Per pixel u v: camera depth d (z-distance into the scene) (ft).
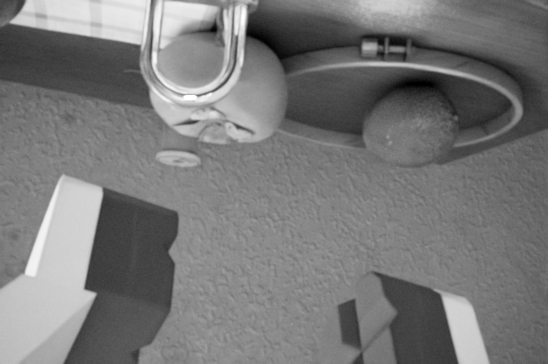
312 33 1.314
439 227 2.283
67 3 1.276
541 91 1.489
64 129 1.929
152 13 0.802
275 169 2.123
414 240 2.243
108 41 1.428
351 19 1.247
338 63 1.352
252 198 2.080
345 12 1.224
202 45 1.270
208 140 1.418
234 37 0.805
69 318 0.235
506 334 2.296
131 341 0.268
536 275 2.380
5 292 0.231
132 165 1.975
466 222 2.322
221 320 1.981
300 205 2.129
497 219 2.367
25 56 1.544
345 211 2.178
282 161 2.136
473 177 2.365
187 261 1.979
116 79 1.633
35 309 0.231
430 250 2.256
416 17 1.220
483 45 1.302
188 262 1.979
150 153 1.999
